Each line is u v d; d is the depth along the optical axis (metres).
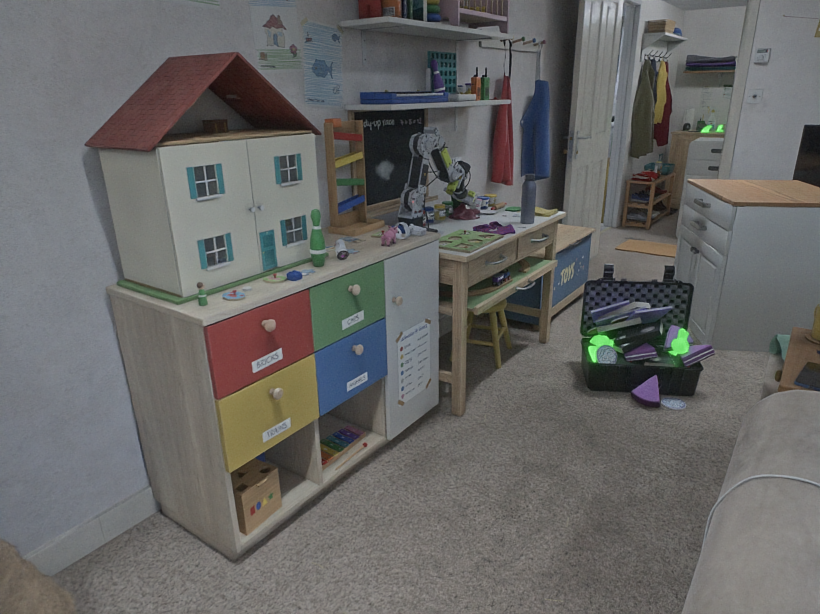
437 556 1.717
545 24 3.597
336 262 1.822
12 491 1.549
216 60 1.480
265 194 1.637
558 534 1.795
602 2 3.760
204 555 1.734
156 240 1.475
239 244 1.597
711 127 6.366
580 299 3.794
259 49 1.914
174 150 1.386
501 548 1.743
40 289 1.508
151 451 1.792
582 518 1.860
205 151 1.454
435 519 1.865
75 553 1.713
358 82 2.331
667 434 2.304
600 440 2.271
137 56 1.595
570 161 3.826
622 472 2.080
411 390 2.231
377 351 1.998
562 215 2.885
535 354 3.017
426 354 2.271
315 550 1.746
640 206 5.610
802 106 3.695
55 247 1.518
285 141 1.659
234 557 1.708
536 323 3.271
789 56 3.658
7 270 1.437
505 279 2.597
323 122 2.217
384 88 2.469
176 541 1.790
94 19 1.488
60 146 1.481
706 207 3.076
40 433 1.579
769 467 1.053
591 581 1.622
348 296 1.811
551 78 3.823
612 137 5.762
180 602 1.575
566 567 1.671
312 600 1.575
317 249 1.746
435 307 2.260
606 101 4.251
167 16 1.642
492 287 2.531
